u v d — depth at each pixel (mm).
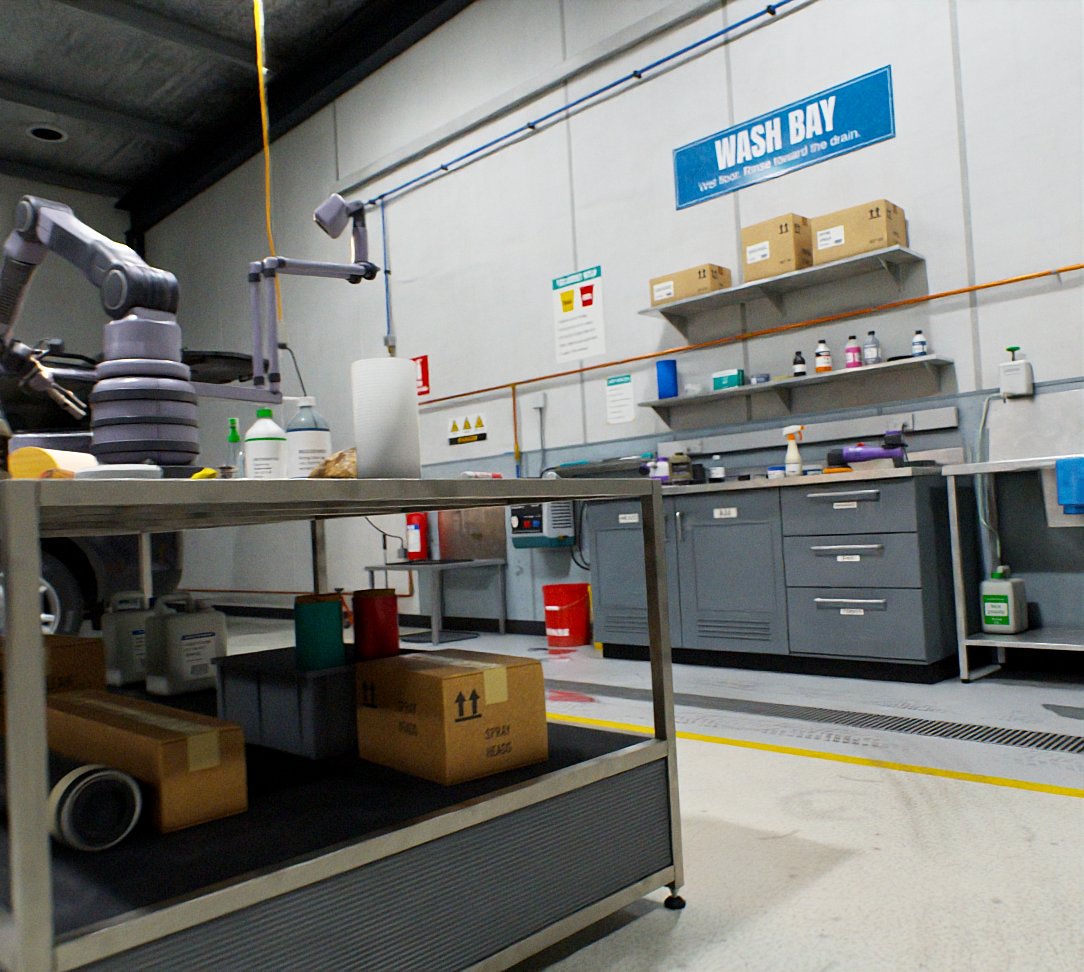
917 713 3288
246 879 1146
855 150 4624
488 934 1419
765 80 4972
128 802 1308
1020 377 4013
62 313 10023
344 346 7790
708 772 2670
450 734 1524
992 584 3901
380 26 7223
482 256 6569
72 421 7029
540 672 1653
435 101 6911
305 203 8185
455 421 6793
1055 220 3996
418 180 6992
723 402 5183
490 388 6470
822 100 4737
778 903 1749
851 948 1554
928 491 3873
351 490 1282
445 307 6861
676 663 4701
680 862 1762
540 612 6207
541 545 5811
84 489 1030
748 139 5043
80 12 7164
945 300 4326
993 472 4062
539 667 1654
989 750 2748
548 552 6147
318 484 1245
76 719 1582
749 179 5042
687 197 5328
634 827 1681
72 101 8466
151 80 8220
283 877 1173
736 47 5095
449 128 6711
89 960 1004
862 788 2440
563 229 6018
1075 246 3944
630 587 4821
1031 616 4081
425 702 1563
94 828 1282
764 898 1775
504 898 1445
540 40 6142
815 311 4786
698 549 4520
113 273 1504
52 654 1961
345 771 1648
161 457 1474
